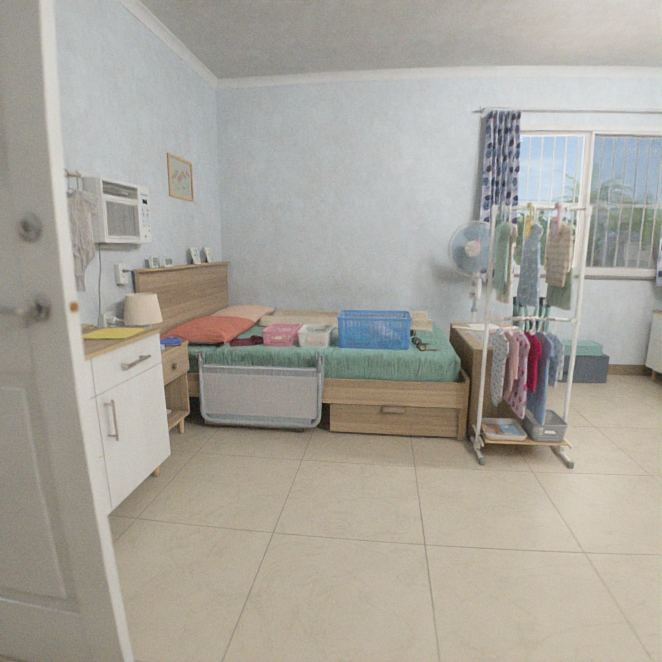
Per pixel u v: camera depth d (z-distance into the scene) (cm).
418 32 274.0
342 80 345.7
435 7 243.0
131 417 172.2
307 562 147.3
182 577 139.3
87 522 90.9
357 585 136.6
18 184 76.7
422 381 241.8
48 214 77.1
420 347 249.6
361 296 382.3
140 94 250.1
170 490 191.9
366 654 111.5
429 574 141.1
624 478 197.8
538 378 213.8
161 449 196.9
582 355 342.0
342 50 301.9
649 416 272.4
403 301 378.3
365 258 374.9
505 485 195.3
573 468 208.5
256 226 381.3
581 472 204.9
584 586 132.9
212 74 340.1
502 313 369.3
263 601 129.9
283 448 234.6
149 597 130.2
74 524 91.6
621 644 110.7
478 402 241.0
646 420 266.0
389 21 260.5
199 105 332.4
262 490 193.0
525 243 210.6
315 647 113.8
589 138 334.1
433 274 370.1
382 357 243.2
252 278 391.7
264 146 365.9
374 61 320.4
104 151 219.9
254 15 252.5
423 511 176.7
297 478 203.5
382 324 271.0
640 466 208.7
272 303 394.2
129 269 247.8
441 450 231.3
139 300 224.5
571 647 111.0
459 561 146.9
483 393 221.4
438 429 244.0
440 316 376.8
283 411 254.1
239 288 395.3
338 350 250.8
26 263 79.8
